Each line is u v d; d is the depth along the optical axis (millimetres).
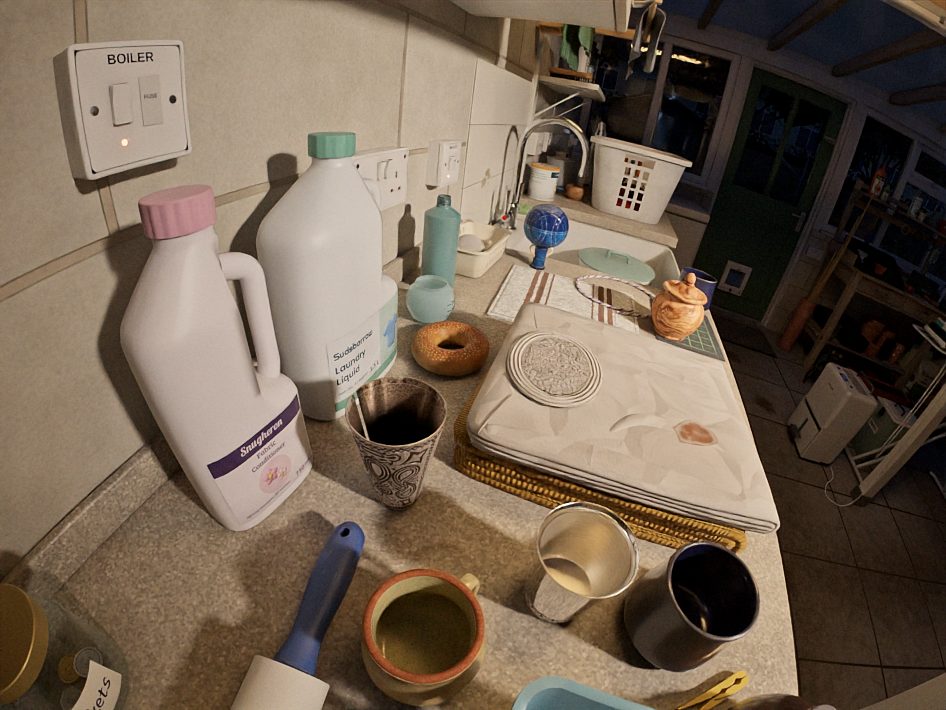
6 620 108
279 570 271
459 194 878
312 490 338
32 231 161
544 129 1559
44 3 104
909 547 1180
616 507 329
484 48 722
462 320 614
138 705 160
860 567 1129
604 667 235
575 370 411
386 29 422
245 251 360
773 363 2454
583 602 220
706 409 395
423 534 319
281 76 313
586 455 318
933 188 1784
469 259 716
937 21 473
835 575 1114
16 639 103
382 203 524
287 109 339
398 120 539
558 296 717
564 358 427
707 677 224
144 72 172
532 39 1005
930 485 1509
